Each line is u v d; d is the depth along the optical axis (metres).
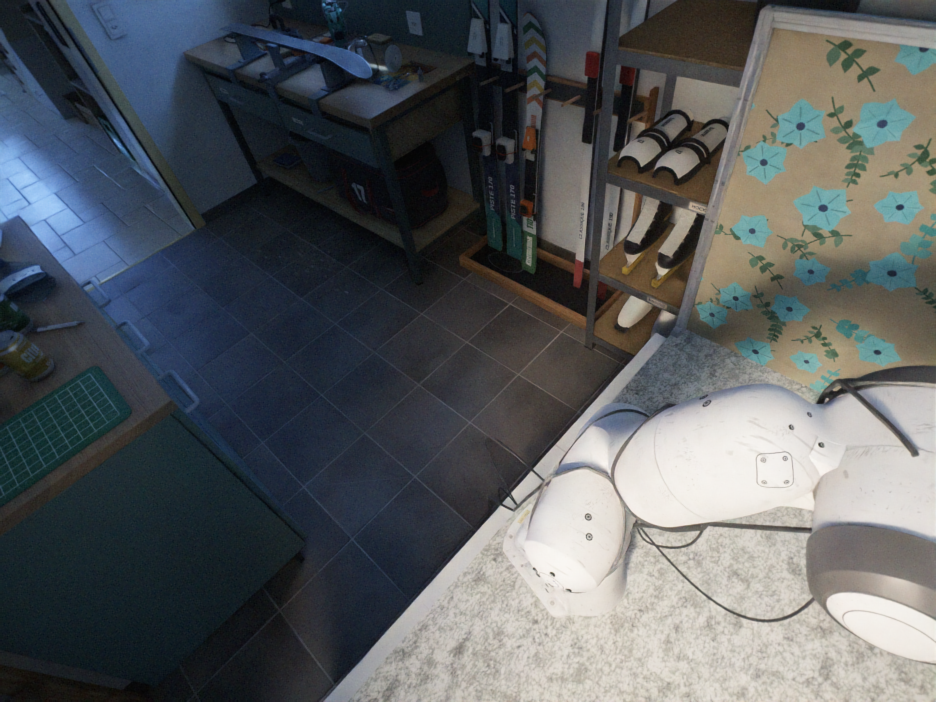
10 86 5.574
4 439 1.044
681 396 1.099
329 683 1.476
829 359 1.000
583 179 1.990
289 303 2.602
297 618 1.603
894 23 0.630
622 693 0.773
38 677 1.185
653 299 1.722
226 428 2.129
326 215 3.095
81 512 1.032
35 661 1.208
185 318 2.629
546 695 0.783
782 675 0.763
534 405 2.011
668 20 1.334
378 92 2.013
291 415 2.131
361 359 2.287
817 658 0.771
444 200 2.564
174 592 1.329
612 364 2.094
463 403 2.060
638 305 2.031
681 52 1.195
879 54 0.669
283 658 1.534
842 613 0.325
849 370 0.985
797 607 0.817
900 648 0.306
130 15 2.475
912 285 0.814
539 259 2.552
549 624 0.846
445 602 0.888
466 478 1.843
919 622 0.290
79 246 3.221
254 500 1.390
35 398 1.114
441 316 2.402
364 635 1.547
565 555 0.549
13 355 1.081
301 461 1.978
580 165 2.113
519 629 0.847
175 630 1.400
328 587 1.654
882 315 0.876
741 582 0.851
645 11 1.481
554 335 2.236
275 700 1.465
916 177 0.723
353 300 2.555
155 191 3.571
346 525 1.784
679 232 1.655
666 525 0.499
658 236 1.766
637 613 0.840
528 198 2.210
